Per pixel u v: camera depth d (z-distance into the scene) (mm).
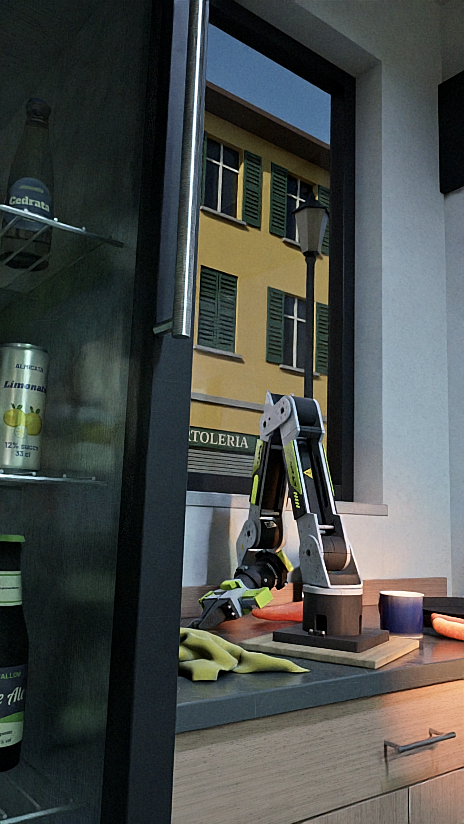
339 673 868
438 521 1876
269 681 810
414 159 2002
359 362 1868
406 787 917
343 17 1865
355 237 1945
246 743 759
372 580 1652
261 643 998
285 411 1179
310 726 821
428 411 1905
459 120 2041
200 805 714
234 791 742
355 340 1891
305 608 1037
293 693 792
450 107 2074
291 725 803
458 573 1870
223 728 743
